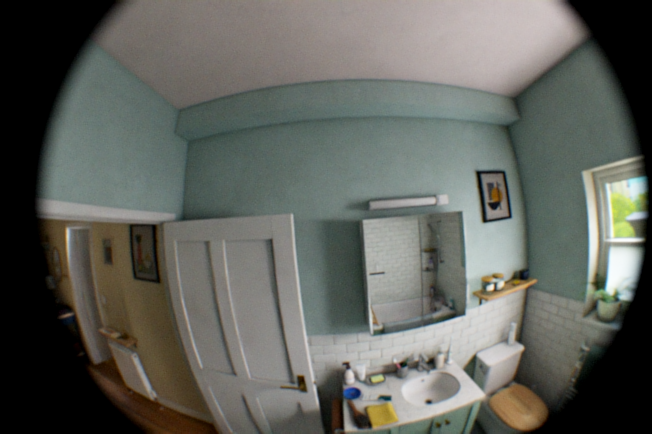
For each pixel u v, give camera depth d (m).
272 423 0.778
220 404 0.791
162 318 1.022
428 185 1.183
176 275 0.889
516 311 1.087
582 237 0.670
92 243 1.046
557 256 0.862
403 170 1.189
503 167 1.217
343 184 1.170
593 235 0.617
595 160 0.552
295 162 1.179
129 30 0.345
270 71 0.923
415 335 1.067
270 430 0.759
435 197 1.108
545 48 0.552
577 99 0.576
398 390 0.829
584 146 0.614
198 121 1.027
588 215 0.630
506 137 1.250
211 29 0.548
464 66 0.893
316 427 0.765
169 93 0.849
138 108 0.679
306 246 1.125
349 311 1.086
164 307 1.036
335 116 1.189
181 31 0.493
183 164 1.141
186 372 0.969
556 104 0.746
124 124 0.603
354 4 0.556
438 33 0.682
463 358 1.042
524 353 0.961
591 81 0.435
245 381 0.813
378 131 1.215
